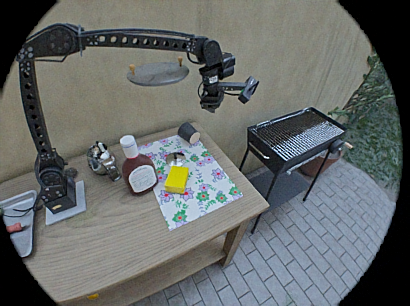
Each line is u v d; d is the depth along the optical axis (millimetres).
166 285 884
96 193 659
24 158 702
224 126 1181
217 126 1151
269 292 1040
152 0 587
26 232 524
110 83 706
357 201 1497
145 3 584
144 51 690
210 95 633
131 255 503
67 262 474
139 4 578
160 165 763
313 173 1692
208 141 881
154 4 599
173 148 843
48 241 515
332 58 1265
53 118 675
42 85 585
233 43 841
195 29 723
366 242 1208
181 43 479
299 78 1230
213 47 515
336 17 1013
